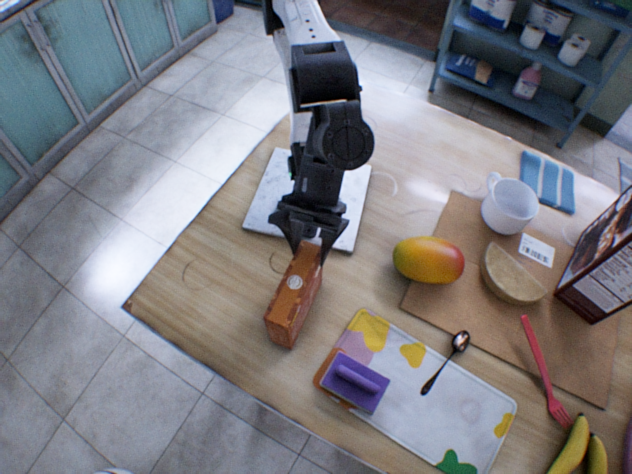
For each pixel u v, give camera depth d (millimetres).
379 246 680
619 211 536
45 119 1578
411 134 831
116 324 1352
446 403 536
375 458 499
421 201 733
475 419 521
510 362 564
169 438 1150
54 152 1712
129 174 1737
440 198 738
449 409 531
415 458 497
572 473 470
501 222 651
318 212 429
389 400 540
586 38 1540
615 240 481
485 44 1962
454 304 617
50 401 1185
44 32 1314
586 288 551
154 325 598
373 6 2641
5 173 1495
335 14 2552
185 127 1903
